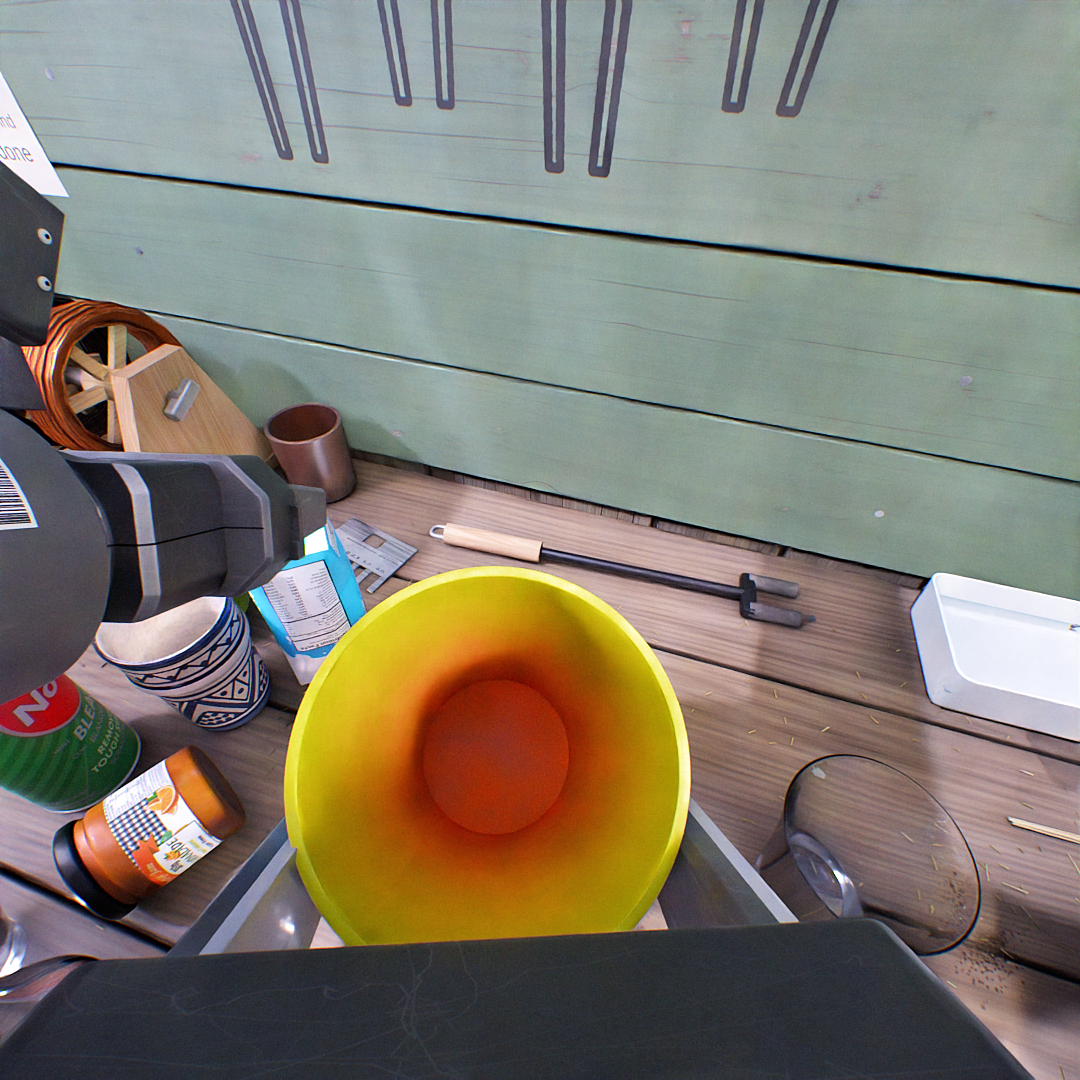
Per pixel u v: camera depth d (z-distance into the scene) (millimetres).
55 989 54
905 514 490
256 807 378
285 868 93
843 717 434
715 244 401
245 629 382
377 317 517
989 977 321
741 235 379
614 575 533
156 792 320
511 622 153
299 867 98
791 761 408
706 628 491
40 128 488
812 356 420
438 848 169
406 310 502
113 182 503
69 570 136
